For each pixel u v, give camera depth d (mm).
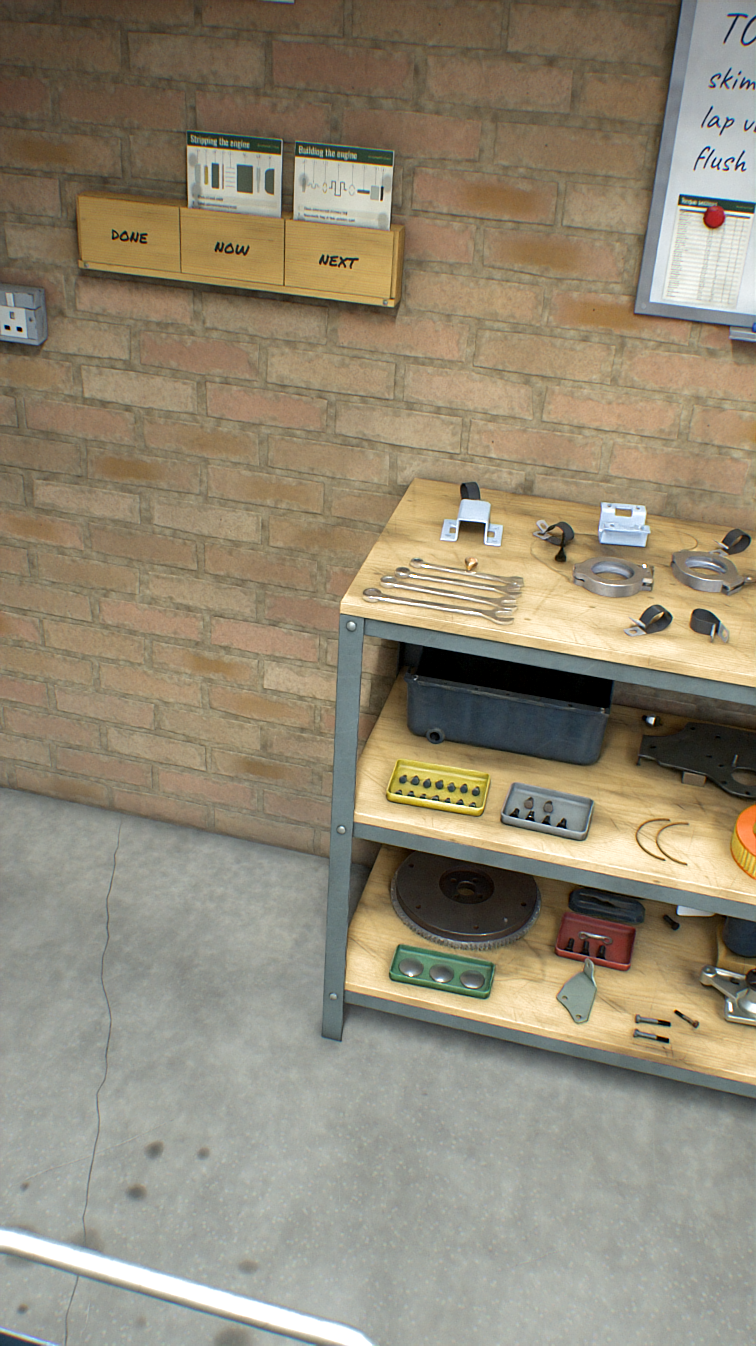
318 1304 1813
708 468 1997
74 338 2169
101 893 2500
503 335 1975
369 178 1868
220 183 1929
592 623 1750
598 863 1884
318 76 1851
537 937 2257
